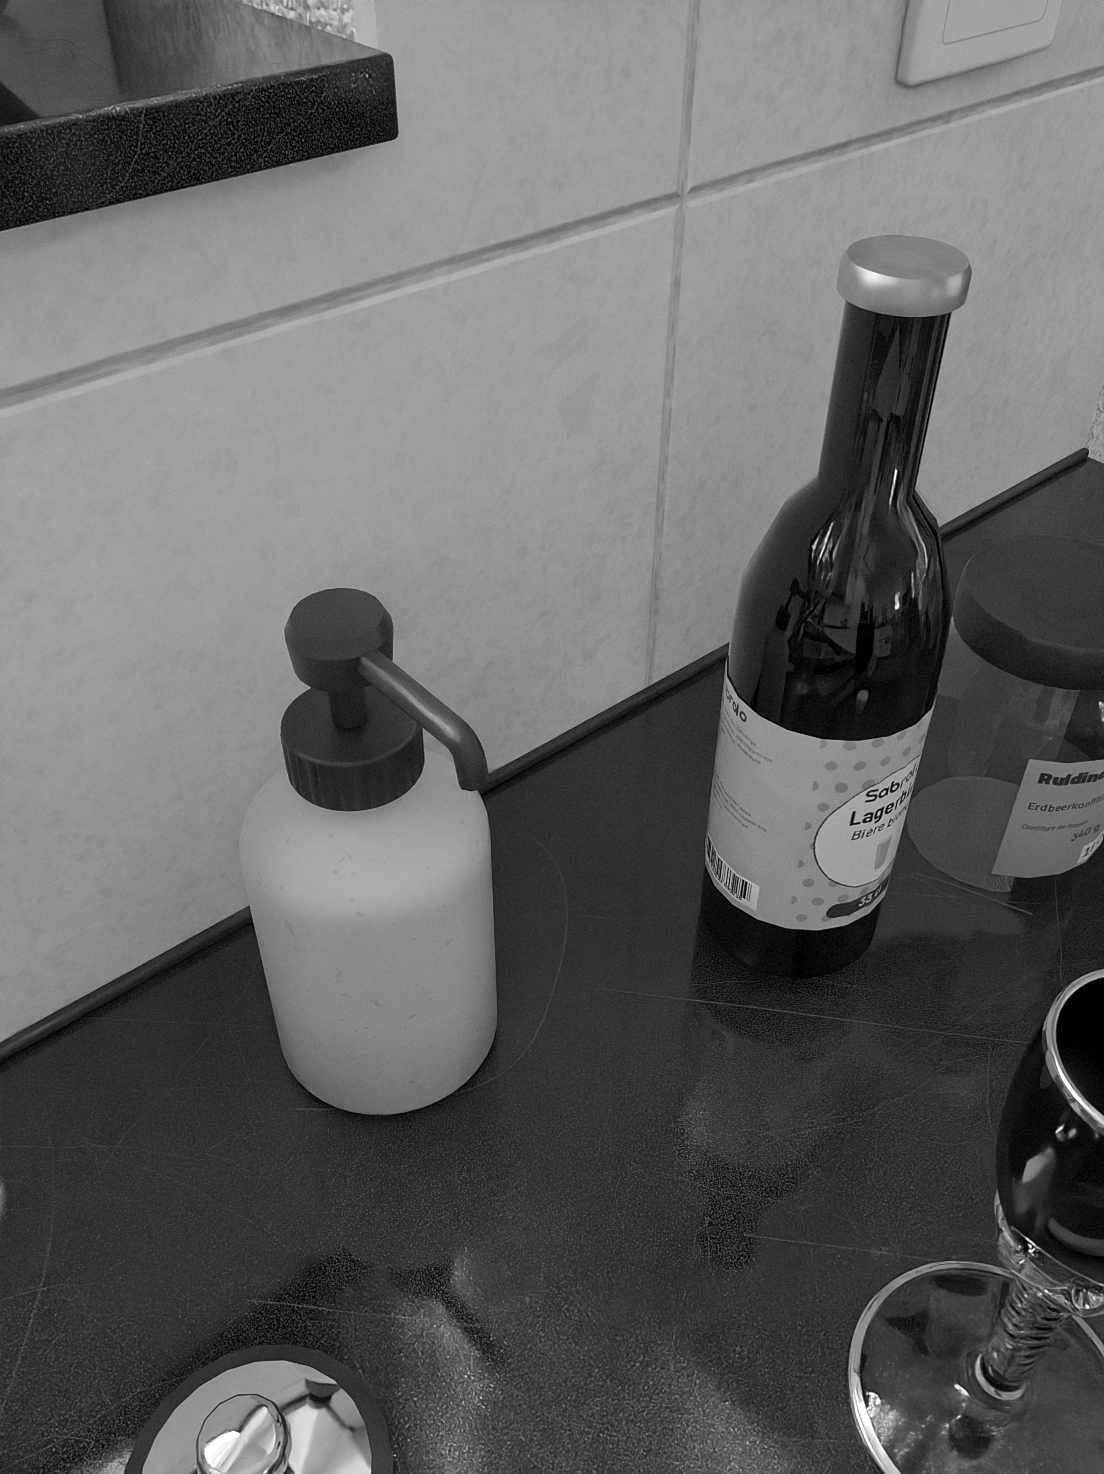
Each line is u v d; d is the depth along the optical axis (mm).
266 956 355
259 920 345
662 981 424
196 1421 311
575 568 466
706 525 505
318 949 334
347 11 318
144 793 387
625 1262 351
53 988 403
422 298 361
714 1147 378
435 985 351
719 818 400
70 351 303
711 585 528
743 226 432
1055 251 572
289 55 304
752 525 525
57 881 382
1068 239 574
